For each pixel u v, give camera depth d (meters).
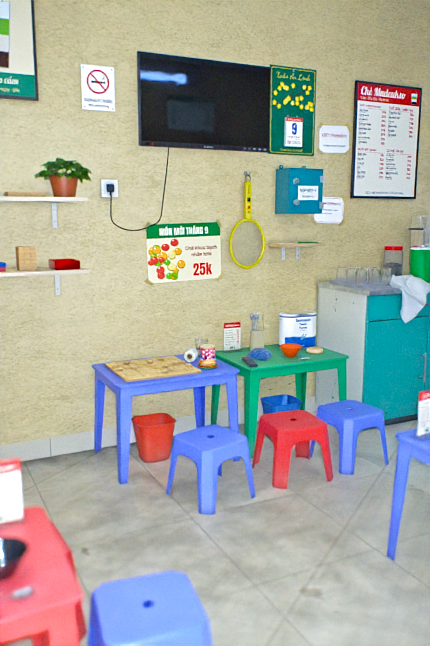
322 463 2.998
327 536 2.324
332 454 3.110
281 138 3.364
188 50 3.056
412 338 3.429
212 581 2.039
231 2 3.116
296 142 3.387
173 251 3.191
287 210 3.311
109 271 3.058
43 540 1.416
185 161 3.143
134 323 3.161
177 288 3.236
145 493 2.676
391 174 3.728
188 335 3.309
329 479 2.794
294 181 3.276
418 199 3.874
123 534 2.338
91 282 3.026
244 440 2.593
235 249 3.352
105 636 1.390
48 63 2.777
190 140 3.055
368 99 3.565
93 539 2.299
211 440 2.585
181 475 2.859
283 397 3.448
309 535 2.330
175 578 1.610
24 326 2.917
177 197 3.155
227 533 2.343
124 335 3.147
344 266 3.700
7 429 2.959
